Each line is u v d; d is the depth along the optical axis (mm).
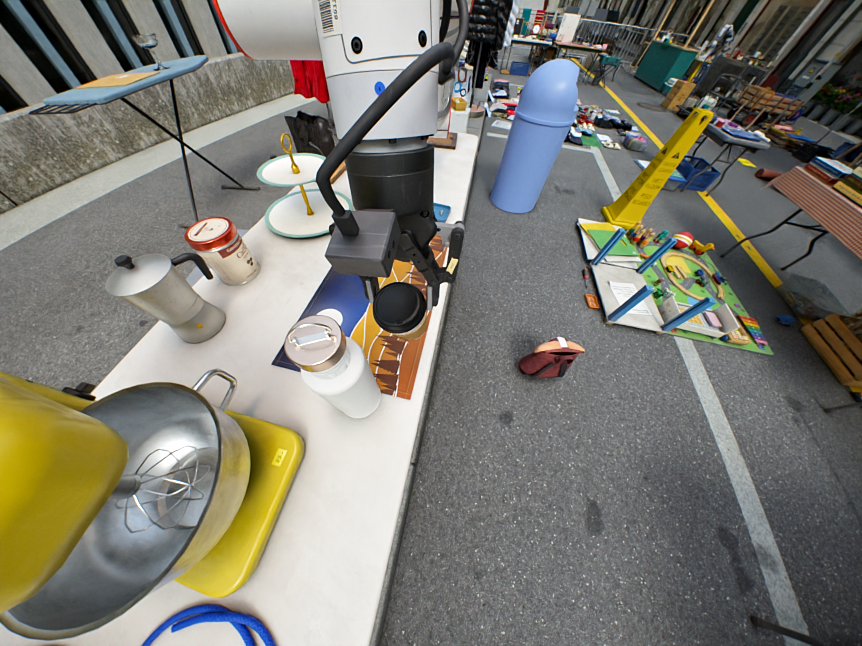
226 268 514
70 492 122
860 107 4619
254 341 476
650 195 2029
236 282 550
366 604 276
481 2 2644
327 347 208
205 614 255
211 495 205
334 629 262
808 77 4600
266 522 293
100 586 202
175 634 249
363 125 108
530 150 1879
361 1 115
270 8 180
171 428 311
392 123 151
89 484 132
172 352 455
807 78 4616
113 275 345
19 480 104
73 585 191
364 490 344
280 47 207
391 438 385
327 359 203
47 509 113
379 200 186
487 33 2845
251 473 322
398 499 340
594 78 6195
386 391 426
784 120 5027
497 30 2775
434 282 256
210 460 324
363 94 142
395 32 124
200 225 486
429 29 132
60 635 147
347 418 400
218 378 430
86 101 1021
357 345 275
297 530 314
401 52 130
